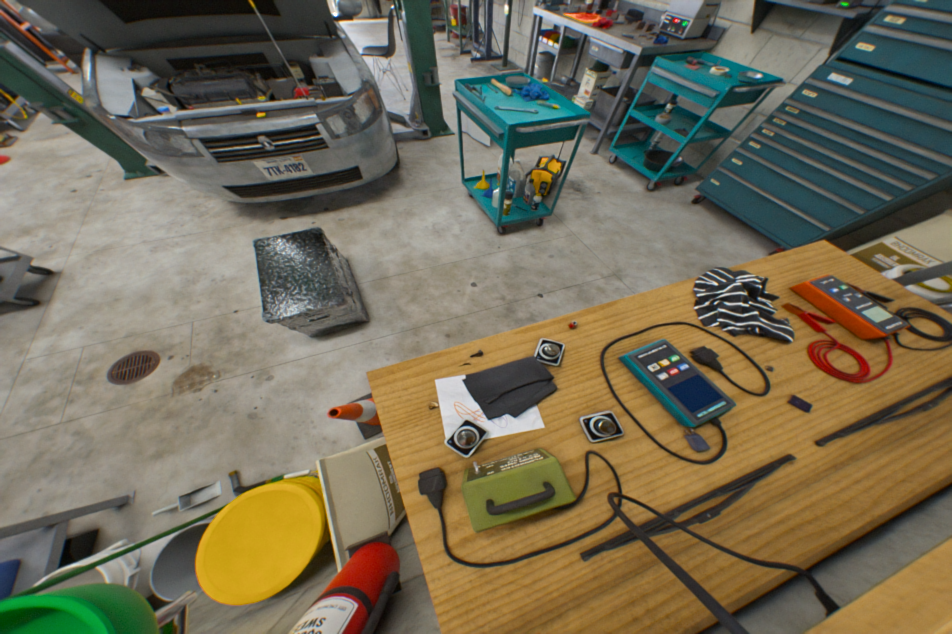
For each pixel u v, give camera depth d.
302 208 2.152
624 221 2.131
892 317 0.590
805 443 0.487
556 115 1.339
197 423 1.274
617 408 0.515
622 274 1.827
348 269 1.745
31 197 2.171
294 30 1.691
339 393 1.362
